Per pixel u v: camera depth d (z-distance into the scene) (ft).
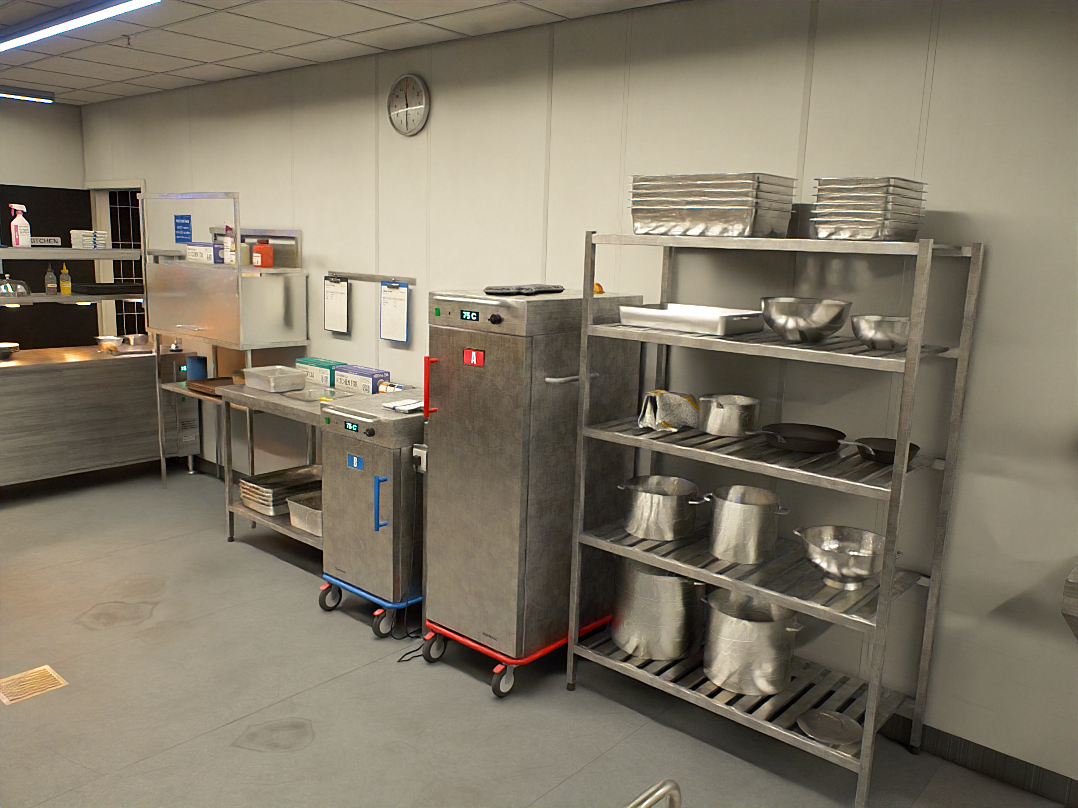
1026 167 8.856
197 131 19.306
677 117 11.407
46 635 12.373
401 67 14.743
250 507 15.959
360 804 8.945
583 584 11.821
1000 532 9.432
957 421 9.427
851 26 9.820
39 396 17.836
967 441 9.542
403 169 15.017
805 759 10.006
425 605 12.628
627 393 11.941
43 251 17.909
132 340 20.805
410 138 14.808
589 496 11.622
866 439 9.788
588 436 10.645
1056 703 9.272
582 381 10.596
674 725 10.619
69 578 14.390
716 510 10.197
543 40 12.698
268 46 14.788
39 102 22.262
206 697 10.884
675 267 11.700
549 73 12.692
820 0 10.012
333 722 10.427
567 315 10.699
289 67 16.616
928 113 9.401
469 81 13.756
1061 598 9.120
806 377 10.671
